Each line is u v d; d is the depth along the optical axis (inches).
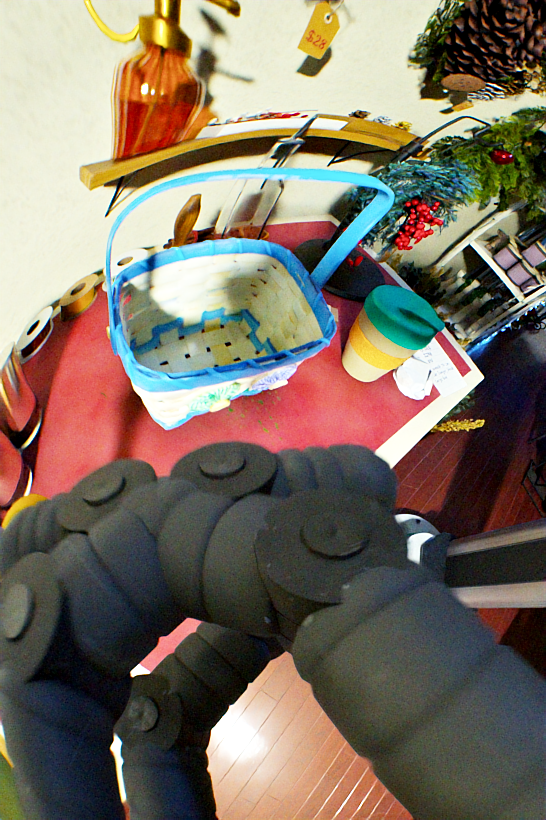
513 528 38.26
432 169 6.70
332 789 34.75
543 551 33.25
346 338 14.24
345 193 13.87
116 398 7.24
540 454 89.86
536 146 7.81
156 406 6.18
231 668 2.03
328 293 13.98
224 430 9.94
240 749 29.27
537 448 89.36
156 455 8.26
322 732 36.26
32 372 3.81
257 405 10.87
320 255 13.37
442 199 9.17
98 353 6.45
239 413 10.37
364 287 15.18
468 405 31.15
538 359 112.67
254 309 9.58
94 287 5.19
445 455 60.90
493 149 9.07
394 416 15.31
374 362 12.45
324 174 3.29
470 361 21.32
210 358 9.57
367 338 11.31
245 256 7.05
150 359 7.71
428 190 8.59
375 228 12.56
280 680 34.64
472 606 43.17
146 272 4.49
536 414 95.19
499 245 34.29
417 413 16.42
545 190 17.79
